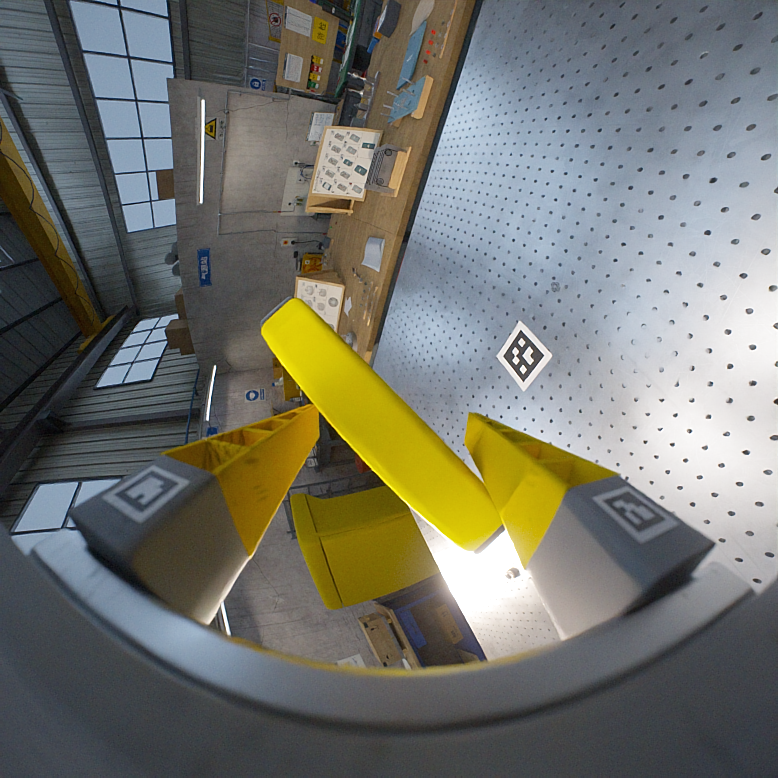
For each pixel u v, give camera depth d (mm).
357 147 773
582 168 151
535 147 192
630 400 178
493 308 383
